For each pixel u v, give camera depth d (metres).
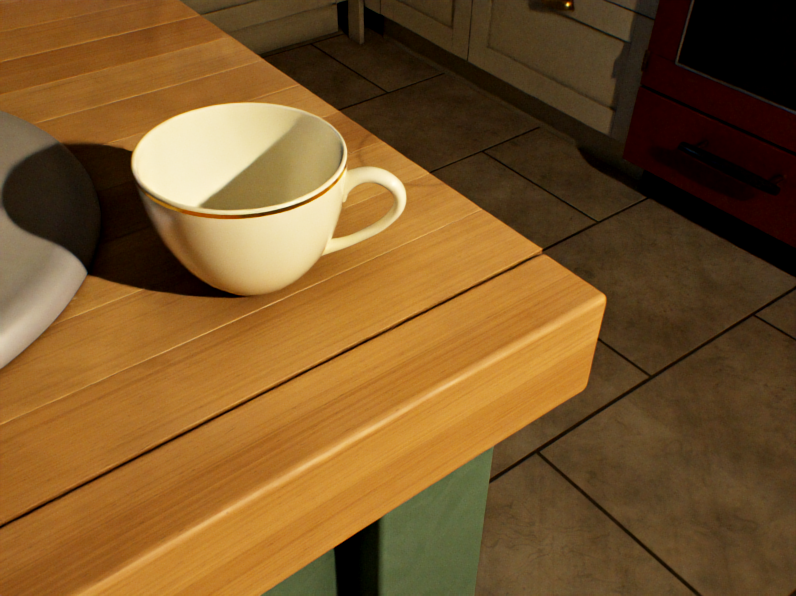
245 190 0.418
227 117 0.401
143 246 0.423
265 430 0.334
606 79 2.019
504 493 1.421
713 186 1.835
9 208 0.413
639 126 1.927
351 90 2.507
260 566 0.338
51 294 0.377
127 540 0.297
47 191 0.428
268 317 0.384
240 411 0.341
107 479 0.316
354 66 2.625
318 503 0.340
